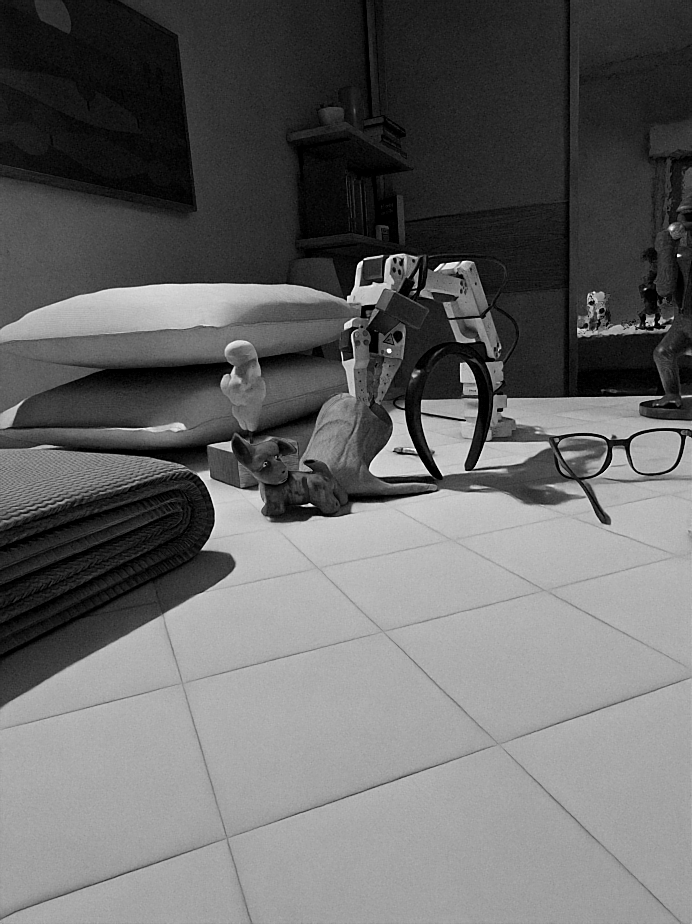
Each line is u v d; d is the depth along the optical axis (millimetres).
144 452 1029
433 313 2875
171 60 1541
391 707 310
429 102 2690
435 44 2633
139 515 478
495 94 2586
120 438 940
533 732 284
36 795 267
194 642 388
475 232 2731
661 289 980
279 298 1056
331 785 260
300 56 2185
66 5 1256
